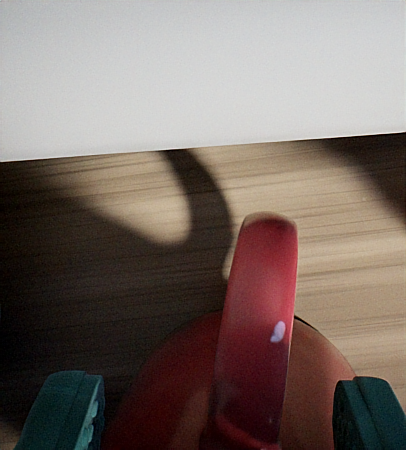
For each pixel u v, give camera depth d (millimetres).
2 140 82
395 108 79
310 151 200
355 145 199
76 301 205
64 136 81
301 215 201
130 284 204
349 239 200
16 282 206
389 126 85
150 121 80
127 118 79
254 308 122
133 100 77
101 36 73
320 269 201
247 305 123
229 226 202
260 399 117
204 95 76
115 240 204
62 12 73
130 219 203
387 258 200
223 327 122
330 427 143
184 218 203
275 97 77
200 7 72
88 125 80
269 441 119
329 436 139
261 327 120
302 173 200
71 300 205
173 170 202
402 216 199
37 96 76
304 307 202
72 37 74
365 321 201
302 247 201
